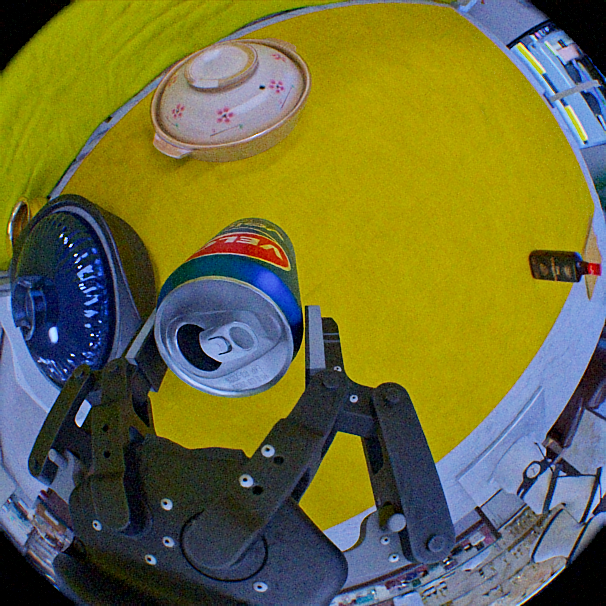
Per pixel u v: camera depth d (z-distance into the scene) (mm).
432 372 350
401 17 247
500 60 264
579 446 989
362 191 307
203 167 289
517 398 384
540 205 327
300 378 336
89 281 176
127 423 59
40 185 226
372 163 303
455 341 346
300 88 239
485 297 341
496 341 354
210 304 86
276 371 101
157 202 291
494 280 338
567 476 176
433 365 349
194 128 226
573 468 864
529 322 357
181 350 99
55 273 159
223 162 291
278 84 216
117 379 73
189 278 85
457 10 222
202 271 85
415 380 350
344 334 332
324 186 304
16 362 786
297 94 239
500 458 394
